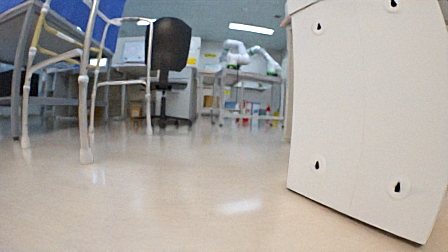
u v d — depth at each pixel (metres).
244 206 0.290
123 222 0.204
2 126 0.735
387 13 0.155
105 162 0.442
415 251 0.108
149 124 1.052
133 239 0.174
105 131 1.030
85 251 0.128
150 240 0.180
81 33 0.918
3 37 0.509
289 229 0.220
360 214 0.205
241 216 0.258
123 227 0.193
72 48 1.149
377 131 0.195
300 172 0.330
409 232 0.127
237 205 0.293
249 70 5.611
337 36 0.244
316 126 0.299
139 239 0.177
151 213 0.241
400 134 0.162
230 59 2.067
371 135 0.203
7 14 0.345
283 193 0.343
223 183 0.390
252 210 0.277
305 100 0.322
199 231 0.213
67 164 0.368
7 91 0.764
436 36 0.098
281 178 0.432
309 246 0.178
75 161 0.403
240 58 2.085
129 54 2.561
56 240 0.123
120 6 1.399
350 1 0.205
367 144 0.209
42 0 0.443
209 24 4.152
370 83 0.202
